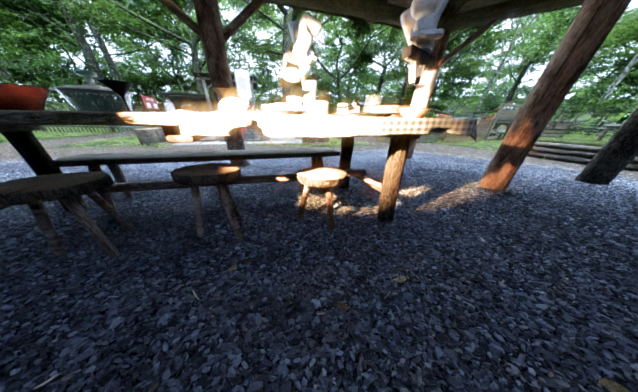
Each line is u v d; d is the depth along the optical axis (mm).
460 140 5825
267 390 437
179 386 450
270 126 640
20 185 674
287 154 1396
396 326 583
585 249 949
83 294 666
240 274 765
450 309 634
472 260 869
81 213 746
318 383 453
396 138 923
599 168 1930
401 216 1247
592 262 868
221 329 560
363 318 602
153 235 1000
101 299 650
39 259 830
